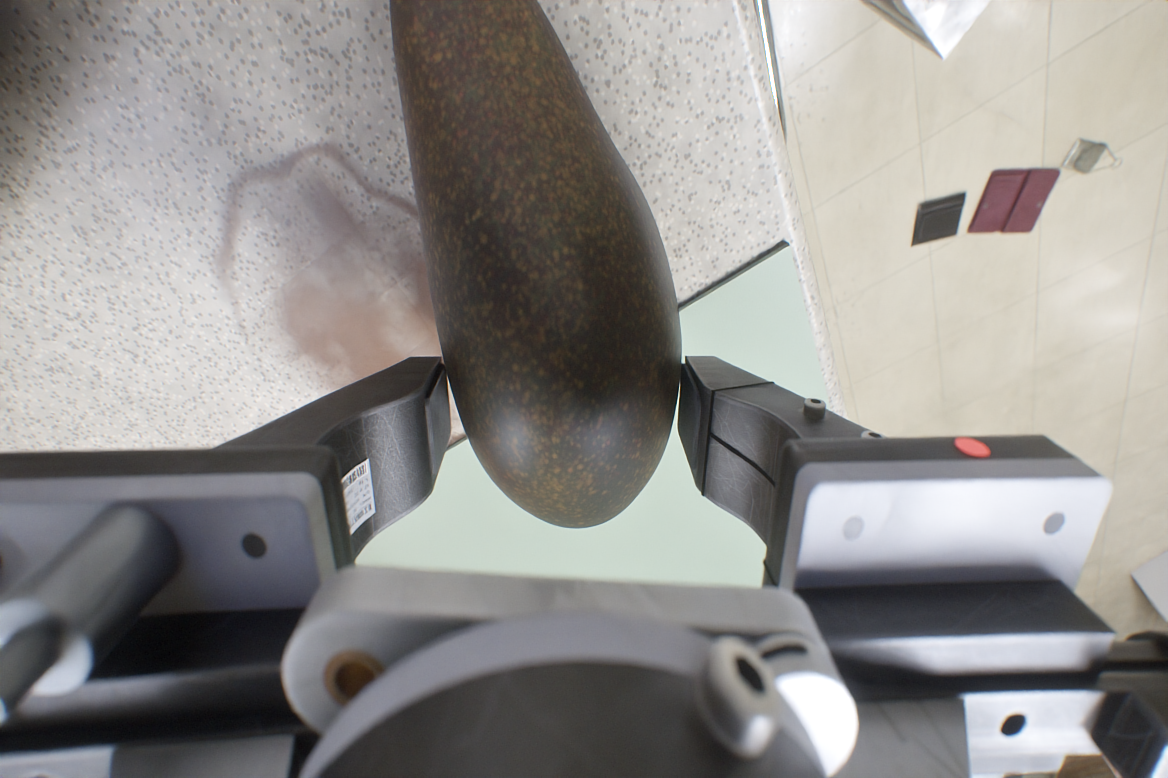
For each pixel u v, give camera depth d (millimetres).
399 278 169
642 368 115
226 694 61
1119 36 1004
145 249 161
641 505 230
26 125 142
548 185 107
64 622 51
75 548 55
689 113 146
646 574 258
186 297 170
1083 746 72
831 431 103
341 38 133
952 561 73
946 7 534
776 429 109
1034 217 1181
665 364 120
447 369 124
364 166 150
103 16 130
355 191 154
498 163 105
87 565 54
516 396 109
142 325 175
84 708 60
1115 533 1844
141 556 58
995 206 1161
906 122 1066
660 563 254
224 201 154
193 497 61
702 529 241
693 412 128
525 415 110
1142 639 77
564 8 132
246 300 172
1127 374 1454
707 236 166
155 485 63
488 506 227
